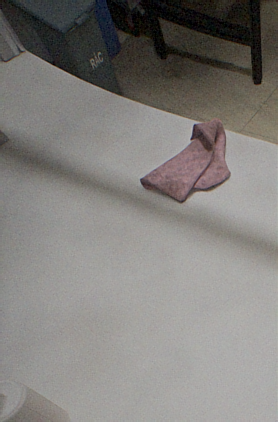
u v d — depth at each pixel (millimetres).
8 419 402
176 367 536
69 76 887
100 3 2399
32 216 689
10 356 553
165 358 543
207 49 2579
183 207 689
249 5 2109
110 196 709
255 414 499
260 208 682
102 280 614
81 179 734
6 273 627
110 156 764
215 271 616
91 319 579
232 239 648
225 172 713
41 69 891
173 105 2312
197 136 768
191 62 2517
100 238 659
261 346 548
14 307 594
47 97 852
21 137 791
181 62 2518
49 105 840
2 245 656
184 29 2679
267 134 2152
